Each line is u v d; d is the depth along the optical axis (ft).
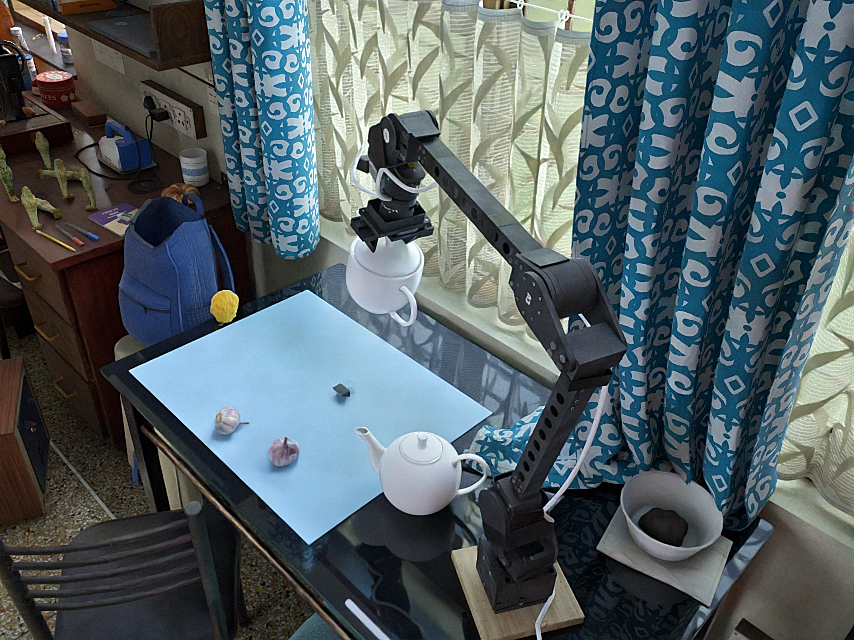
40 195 7.184
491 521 3.649
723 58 3.132
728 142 3.247
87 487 7.488
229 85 5.940
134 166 7.653
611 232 4.058
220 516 5.530
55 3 7.063
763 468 4.157
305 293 6.079
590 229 3.965
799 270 3.673
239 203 6.552
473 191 3.267
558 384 2.965
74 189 7.325
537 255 2.910
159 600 4.946
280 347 5.485
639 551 4.134
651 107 3.412
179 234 5.816
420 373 5.314
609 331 2.832
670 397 4.065
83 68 9.011
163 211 6.323
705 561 4.104
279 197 6.038
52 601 6.467
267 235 6.524
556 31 4.212
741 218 3.729
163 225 6.432
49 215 6.880
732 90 3.142
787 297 3.758
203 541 3.985
